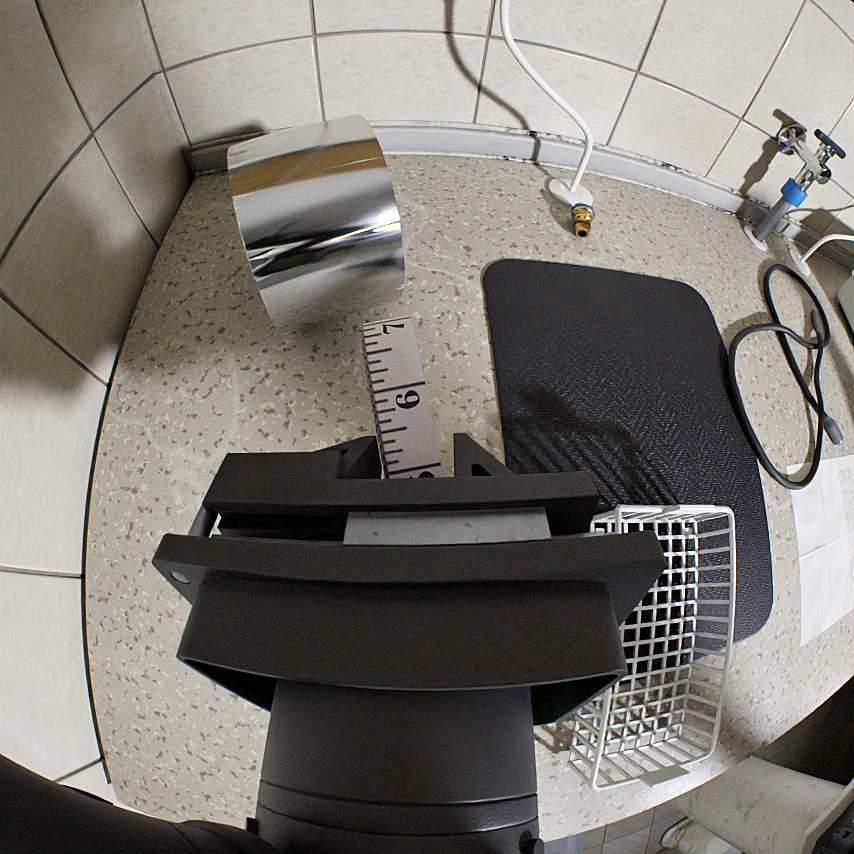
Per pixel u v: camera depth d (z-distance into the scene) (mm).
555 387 256
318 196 160
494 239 303
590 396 255
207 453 230
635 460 241
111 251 233
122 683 171
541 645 55
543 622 59
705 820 267
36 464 168
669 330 282
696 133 285
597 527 225
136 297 281
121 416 234
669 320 286
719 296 307
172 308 267
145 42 169
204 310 266
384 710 51
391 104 298
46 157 130
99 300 229
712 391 265
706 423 255
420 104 300
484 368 260
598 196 340
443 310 274
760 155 280
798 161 261
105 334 242
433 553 67
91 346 226
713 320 292
